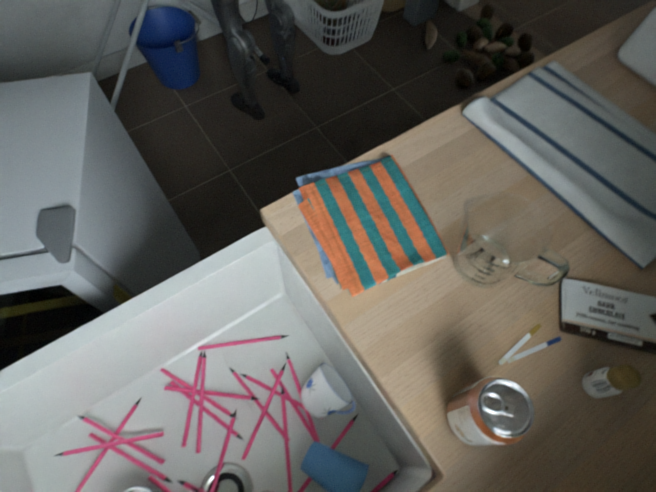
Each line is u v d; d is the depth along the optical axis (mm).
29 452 720
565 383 534
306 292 649
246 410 755
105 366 669
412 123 1929
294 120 1930
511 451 497
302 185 664
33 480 700
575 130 724
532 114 740
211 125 1912
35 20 1711
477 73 2034
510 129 722
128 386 770
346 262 594
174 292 625
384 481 688
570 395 527
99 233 759
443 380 534
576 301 572
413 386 530
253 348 806
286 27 1717
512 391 421
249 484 700
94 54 1943
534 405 521
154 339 694
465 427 444
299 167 1807
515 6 2332
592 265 610
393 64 2108
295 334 819
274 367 790
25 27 1710
